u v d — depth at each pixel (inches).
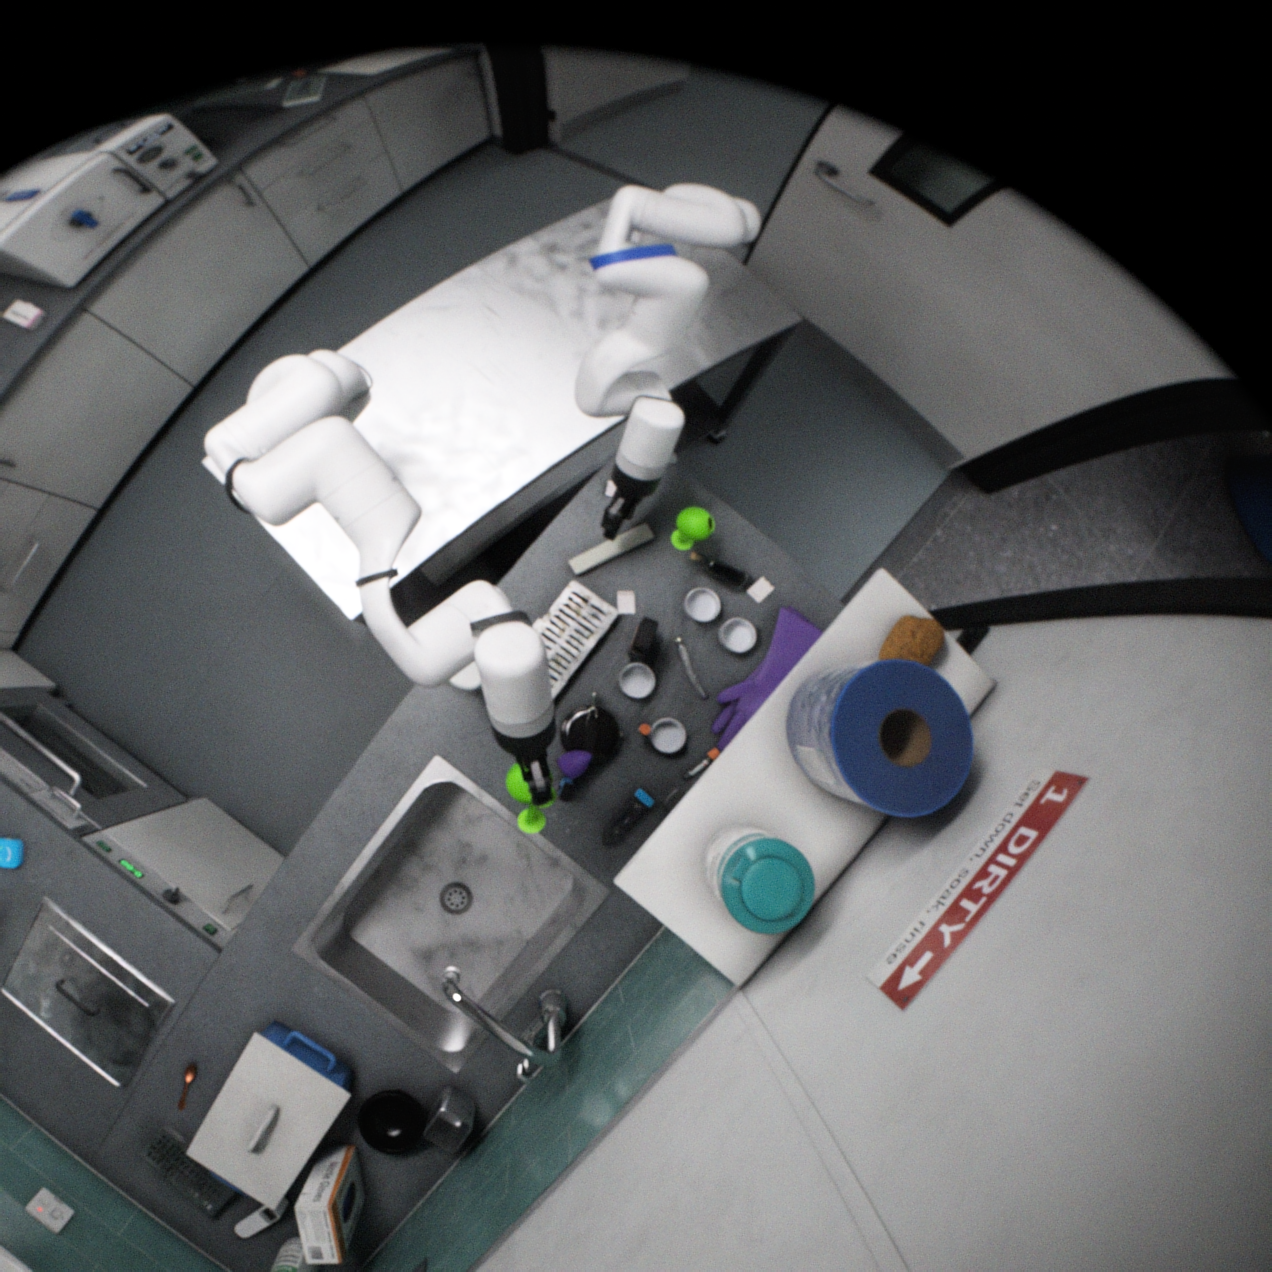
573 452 52.05
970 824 33.58
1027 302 37.39
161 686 93.43
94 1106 71.27
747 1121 35.73
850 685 32.22
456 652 35.76
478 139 59.92
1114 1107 18.31
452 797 68.19
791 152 59.02
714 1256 31.23
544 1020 62.70
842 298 58.93
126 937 66.02
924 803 33.61
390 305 75.80
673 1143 40.49
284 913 64.79
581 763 57.43
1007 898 28.12
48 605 89.93
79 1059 69.85
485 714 59.23
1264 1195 12.39
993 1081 23.49
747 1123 35.62
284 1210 73.44
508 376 49.30
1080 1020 21.29
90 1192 71.20
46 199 29.06
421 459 51.93
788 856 36.28
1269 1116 13.21
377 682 92.64
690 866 42.63
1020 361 47.36
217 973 66.64
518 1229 50.33
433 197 68.59
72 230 36.58
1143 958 19.94
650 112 58.01
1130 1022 19.28
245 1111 65.14
